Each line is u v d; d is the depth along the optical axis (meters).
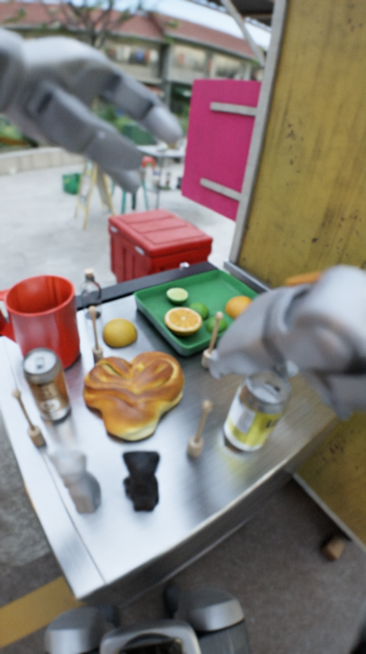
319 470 0.873
